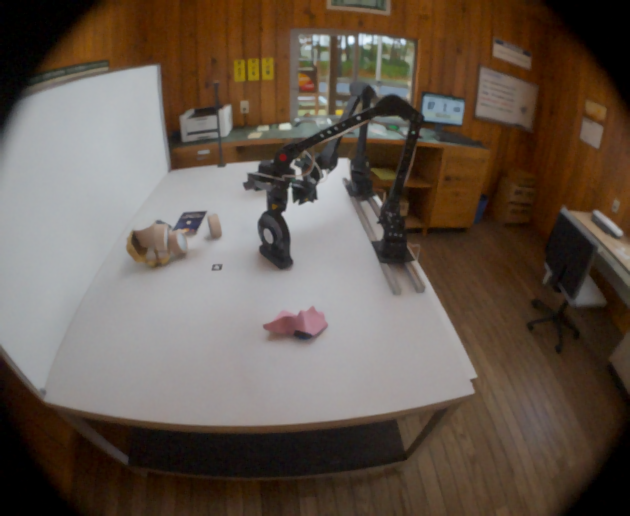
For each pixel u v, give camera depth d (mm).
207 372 776
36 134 599
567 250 1497
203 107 2278
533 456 1159
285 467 1053
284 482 1183
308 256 1202
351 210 1510
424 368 803
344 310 981
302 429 723
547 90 2394
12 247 551
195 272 1110
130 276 1079
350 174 1540
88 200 1005
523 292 2244
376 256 1207
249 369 795
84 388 667
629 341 1273
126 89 1194
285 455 1097
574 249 1421
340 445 1140
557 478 1001
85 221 991
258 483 1168
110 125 1111
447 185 2540
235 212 1479
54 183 755
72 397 632
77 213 928
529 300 2165
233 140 2136
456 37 2134
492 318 2022
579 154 2198
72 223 895
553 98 2344
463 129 2755
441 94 2353
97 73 866
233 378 769
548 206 2856
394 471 1225
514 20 1928
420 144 2279
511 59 2225
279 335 894
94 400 645
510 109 2593
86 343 798
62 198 816
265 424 669
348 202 1579
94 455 1101
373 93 1270
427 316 961
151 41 1876
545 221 2942
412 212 3013
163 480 1101
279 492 1139
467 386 746
